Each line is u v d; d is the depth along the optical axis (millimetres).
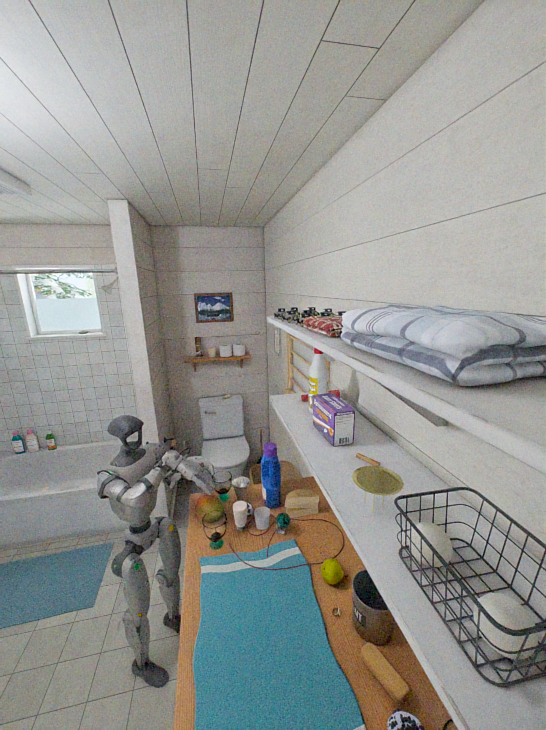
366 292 1092
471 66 620
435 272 759
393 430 991
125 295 1948
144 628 1436
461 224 673
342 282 1277
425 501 710
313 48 692
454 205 687
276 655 810
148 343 2169
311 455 912
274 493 1327
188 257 2716
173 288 2752
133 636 1430
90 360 2751
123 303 1957
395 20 623
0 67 727
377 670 748
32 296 2633
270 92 847
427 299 794
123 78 776
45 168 1335
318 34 654
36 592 1945
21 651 1636
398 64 750
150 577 2037
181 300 2791
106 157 1238
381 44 685
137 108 906
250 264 2838
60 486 2798
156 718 1369
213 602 950
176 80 788
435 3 588
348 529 637
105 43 664
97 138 1081
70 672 1541
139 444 1344
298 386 1921
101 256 2577
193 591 991
